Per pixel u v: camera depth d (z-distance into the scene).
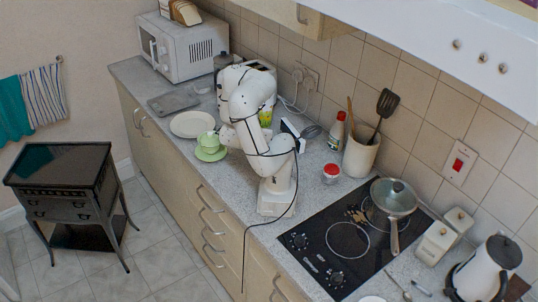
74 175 1.642
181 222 2.074
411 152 1.197
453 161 1.044
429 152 1.127
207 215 1.594
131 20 1.996
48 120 1.981
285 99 1.729
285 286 1.172
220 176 1.364
